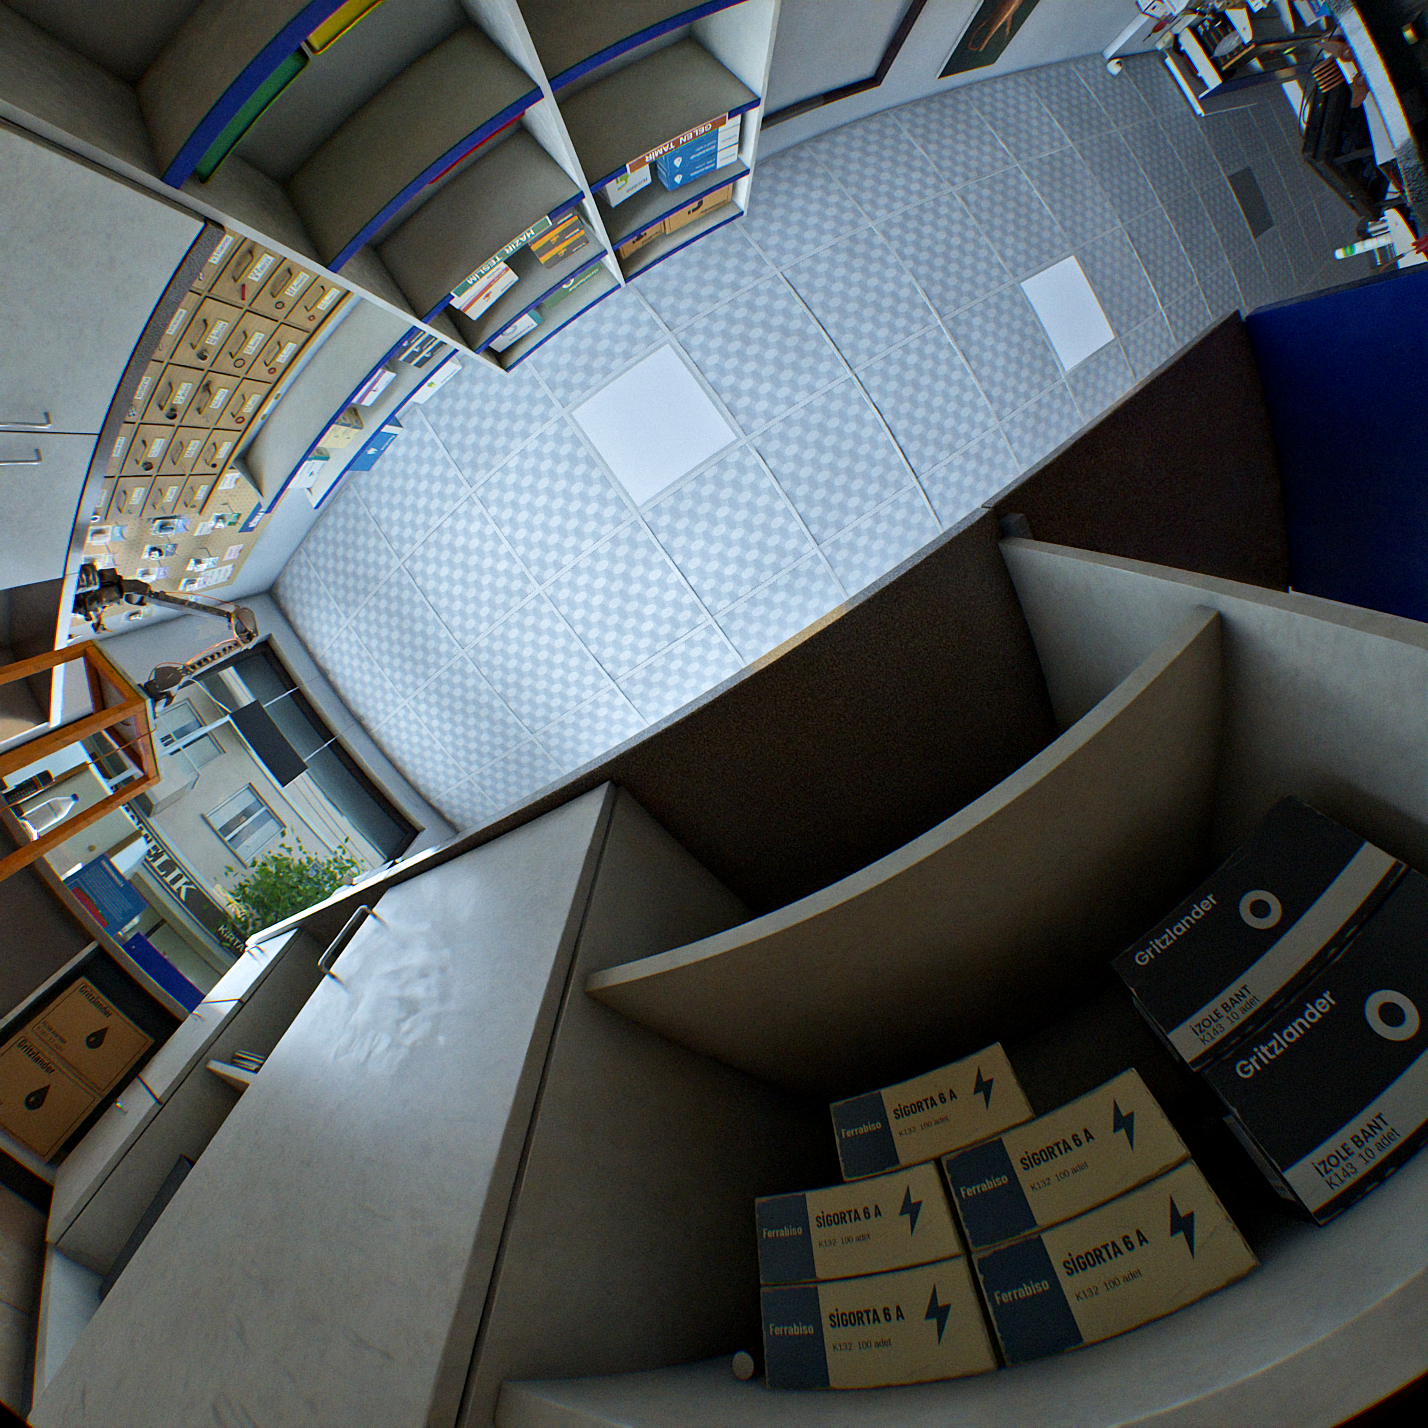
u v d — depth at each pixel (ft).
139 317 1.016
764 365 5.671
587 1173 0.459
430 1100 0.545
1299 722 0.434
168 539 3.162
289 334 2.302
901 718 1.654
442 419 5.821
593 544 6.324
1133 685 0.660
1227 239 4.259
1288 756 0.472
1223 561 1.490
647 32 1.463
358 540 6.284
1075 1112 0.311
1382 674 0.250
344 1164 0.392
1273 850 0.373
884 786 1.740
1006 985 0.904
